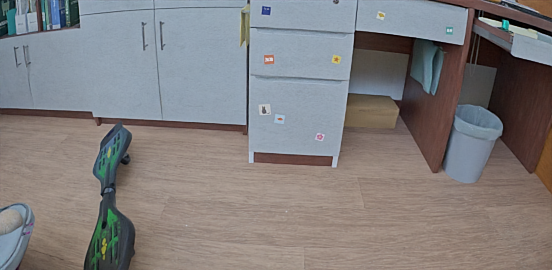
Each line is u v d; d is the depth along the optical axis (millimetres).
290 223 1109
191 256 962
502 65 1624
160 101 1543
